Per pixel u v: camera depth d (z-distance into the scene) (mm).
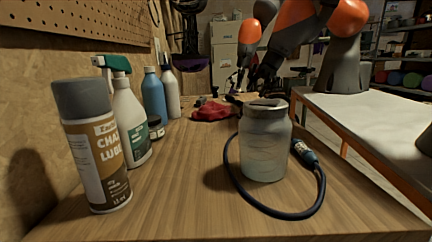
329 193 308
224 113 700
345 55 956
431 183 317
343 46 987
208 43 4799
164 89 700
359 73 992
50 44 335
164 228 263
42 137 311
